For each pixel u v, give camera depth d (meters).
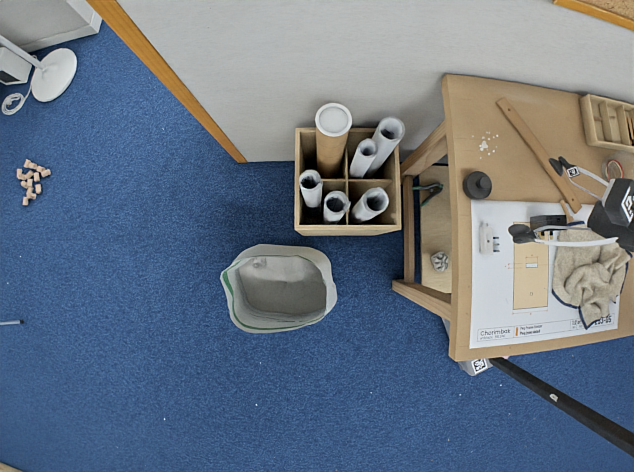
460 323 0.585
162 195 1.359
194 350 1.334
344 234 1.230
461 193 0.594
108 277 1.346
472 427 1.318
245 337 1.337
